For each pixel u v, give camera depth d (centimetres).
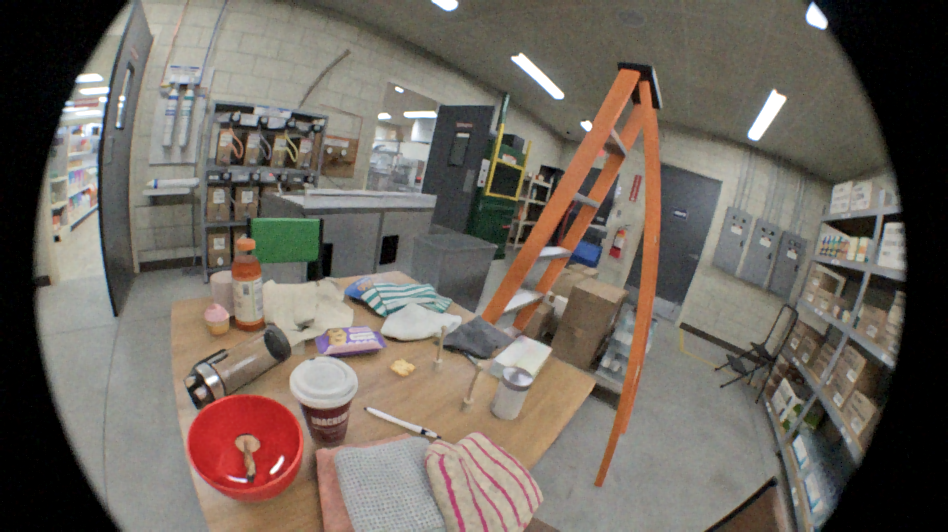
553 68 289.9
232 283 49.8
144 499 38.2
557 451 127.6
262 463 27.2
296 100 227.4
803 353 138.9
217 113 148.8
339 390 32.9
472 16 209.5
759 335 267.8
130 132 112.8
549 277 165.8
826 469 55.3
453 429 45.7
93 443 36.9
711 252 309.5
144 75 102.5
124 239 128.4
